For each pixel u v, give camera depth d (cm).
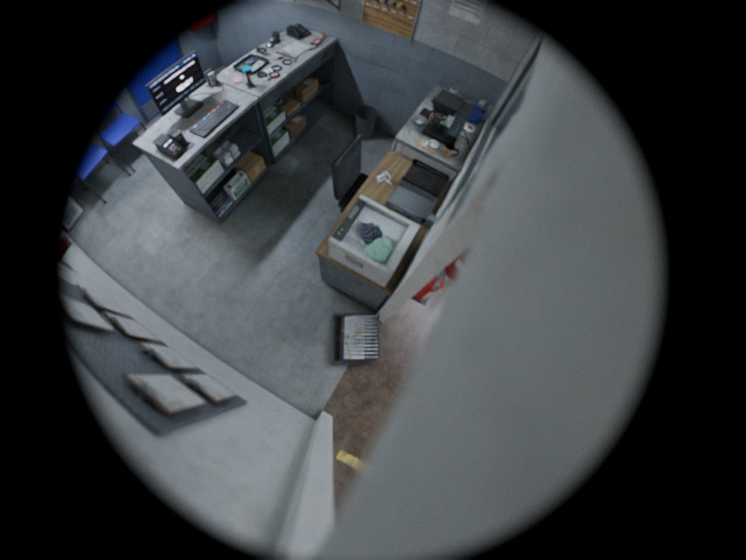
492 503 11.9
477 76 228.6
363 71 280.6
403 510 19.1
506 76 215.1
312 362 235.7
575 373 12.0
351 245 171.7
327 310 253.1
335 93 324.4
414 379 36.8
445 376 27.5
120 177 277.9
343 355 231.1
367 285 199.0
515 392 15.7
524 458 11.9
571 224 19.3
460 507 13.8
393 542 17.1
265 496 73.6
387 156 229.5
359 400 229.2
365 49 256.8
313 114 326.0
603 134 19.8
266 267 260.9
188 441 77.7
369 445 217.4
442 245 102.3
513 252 27.9
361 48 257.7
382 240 164.4
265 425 138.2
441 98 192.8
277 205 286.0
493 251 34.4
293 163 307.6
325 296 257.5
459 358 26.7
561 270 17.8
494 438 15.0
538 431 12.2
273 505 71.0
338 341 243.8
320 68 296.9
